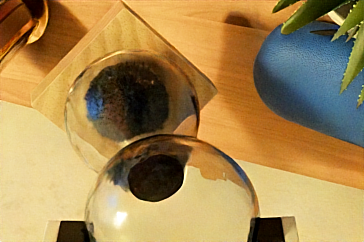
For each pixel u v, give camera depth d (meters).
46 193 0.513
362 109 0.382
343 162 0.463
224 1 0.428
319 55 0.379
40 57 0.517
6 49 0.446
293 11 0.414
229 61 0.452
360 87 0.375
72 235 0.283
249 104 0.466
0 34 0.445
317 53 0.380
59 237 0.282
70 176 0.524
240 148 0.491
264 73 0.399
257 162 0.492
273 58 0.391
